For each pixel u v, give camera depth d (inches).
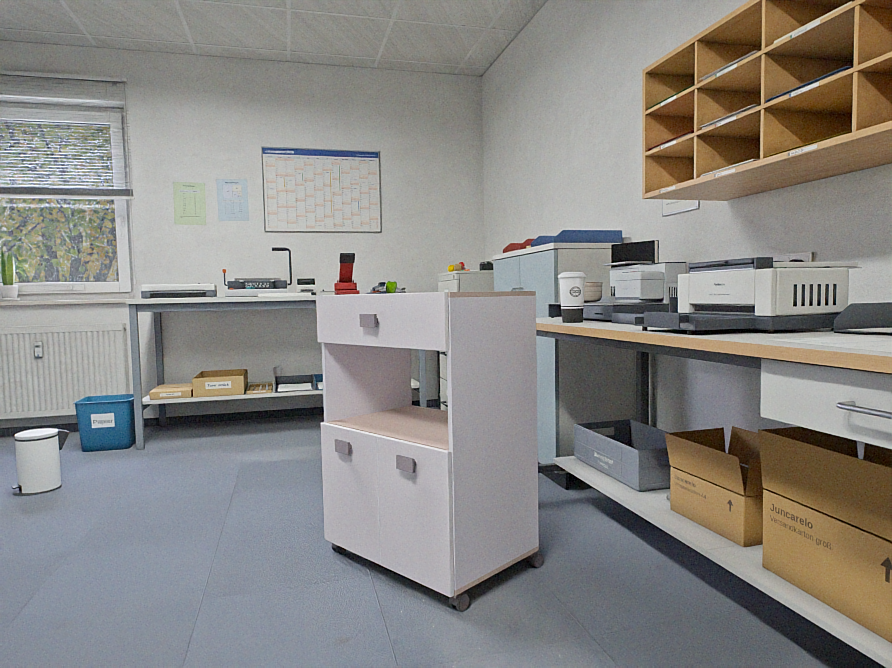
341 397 81.09
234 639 61.13
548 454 107.21
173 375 167.79
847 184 66.37
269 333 173.69
